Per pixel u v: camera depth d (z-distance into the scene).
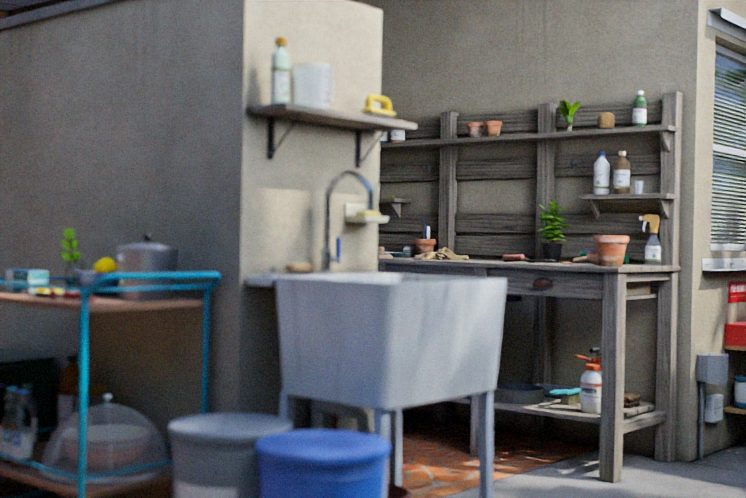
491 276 4.370
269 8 2.946
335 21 3.167
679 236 4.399
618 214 4.583
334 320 2.660
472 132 4.979
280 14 2.981
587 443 4.705
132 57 3.237
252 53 2.898
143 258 2.841
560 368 4.804
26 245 3.666
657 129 4.300
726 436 4.715
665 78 4.459
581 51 4.740
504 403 4.360
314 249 3.114
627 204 4.577
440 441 4.728
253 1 2.897
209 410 2.967
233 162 2.903
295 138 3.040
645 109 4.404
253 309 2.921
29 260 3.652
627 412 4.200
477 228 5.106
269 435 2.460
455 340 2.781
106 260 3.079
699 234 4.419
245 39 2.876
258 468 2.485
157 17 3.149
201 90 3.002
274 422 2.628
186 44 3.052
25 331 3.667
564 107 4.650
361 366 2.603
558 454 4.483
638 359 4.536
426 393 2.697
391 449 3.209
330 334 2.672
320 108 2.878
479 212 5.125
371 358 2.579
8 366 3.336
